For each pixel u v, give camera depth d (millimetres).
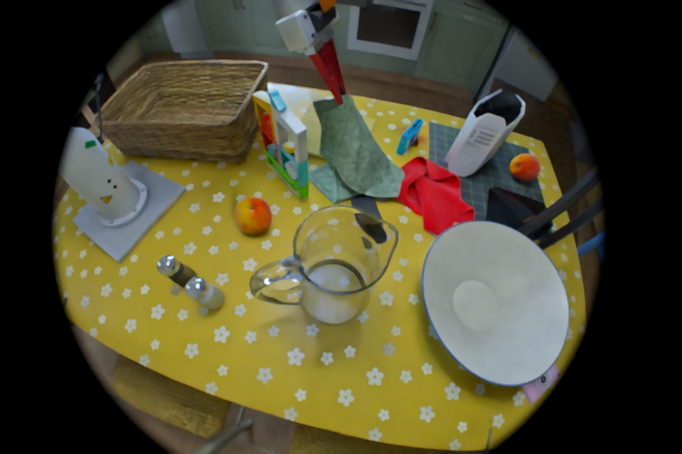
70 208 496
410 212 520
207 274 436
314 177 554
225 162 562
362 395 350
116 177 416
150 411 537
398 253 471
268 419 900
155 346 368
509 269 414
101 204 414
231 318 399
